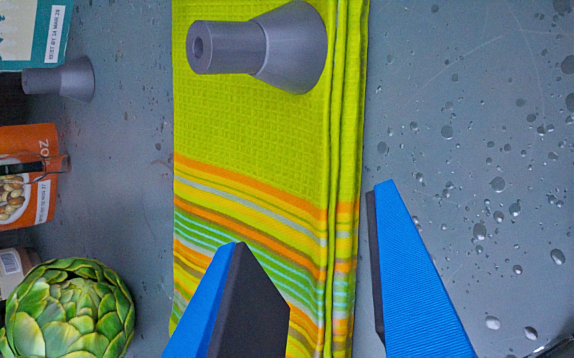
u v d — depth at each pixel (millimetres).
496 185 205
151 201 412
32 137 528
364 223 256
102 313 403
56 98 534
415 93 226
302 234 268
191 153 335
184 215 351
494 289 211
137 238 439
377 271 74
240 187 307
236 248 98
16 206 544
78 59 462
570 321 190
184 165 343
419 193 231
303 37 226
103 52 441
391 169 240
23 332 385
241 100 293
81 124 495
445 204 222
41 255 641
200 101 321
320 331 259
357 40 233
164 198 396
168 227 398
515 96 194
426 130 224
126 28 406
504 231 205
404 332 60
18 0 441
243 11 282
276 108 271
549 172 189
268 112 276
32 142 527
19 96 596
